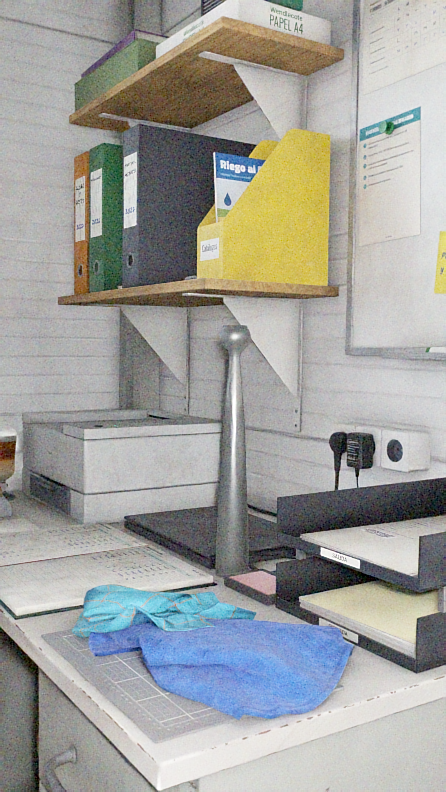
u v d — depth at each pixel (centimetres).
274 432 169.4
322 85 152.2
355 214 143.7
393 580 88.0
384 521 116.8
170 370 207.2
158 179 157.0
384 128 134.4
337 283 149.9
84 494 154.2
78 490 155.8
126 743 71.7
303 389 159.8
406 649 89.7
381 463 134.1
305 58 146.3
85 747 87.1
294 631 88.8
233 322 180.9
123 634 87.6
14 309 203.2
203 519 149.1
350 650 86.5
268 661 78.7
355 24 141.8
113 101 173.5
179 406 203.5
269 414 169.9
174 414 187.4
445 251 126.0
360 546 100.5
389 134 135.6
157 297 159.2
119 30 213.7
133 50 161.2
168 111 180.4
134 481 158.5
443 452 128.8
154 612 95.3
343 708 77.4
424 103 129.0
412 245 132.1
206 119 186.5
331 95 150.0
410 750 84.0
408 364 134.9
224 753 70.0
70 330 211.6
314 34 144.1
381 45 136.9
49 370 209.2
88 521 153.9
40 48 202.5
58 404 211.2
